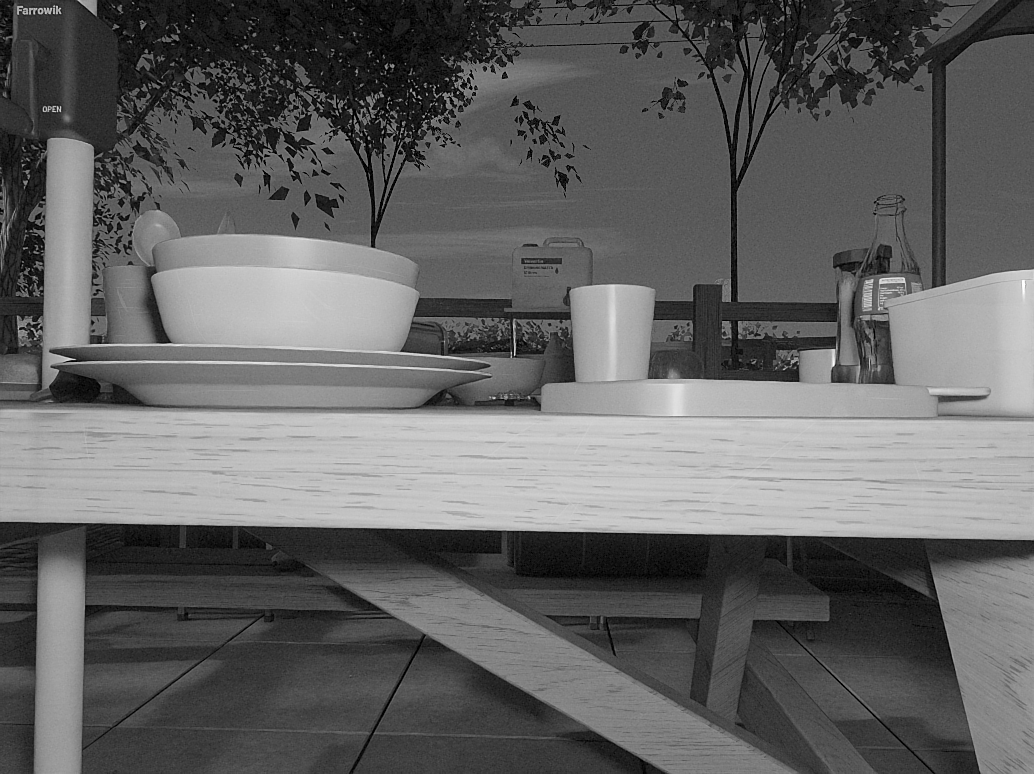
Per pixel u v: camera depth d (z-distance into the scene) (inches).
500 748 62.94
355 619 99.46
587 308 23.75
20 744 62.71
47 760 25.77
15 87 25.17
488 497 10.29
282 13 241.28
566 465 10.25
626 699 28.07
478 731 66.08
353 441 10.37
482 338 532.82
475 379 15.96
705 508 10.16
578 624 98.33
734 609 37.46
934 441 10.06
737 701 40.45
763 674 37.10
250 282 13.69
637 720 28.04
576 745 63.65
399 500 10.33
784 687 35.42
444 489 10.31
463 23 228.81
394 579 28.49
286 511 10.40
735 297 184.75
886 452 10.08
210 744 63.02
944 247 111.71
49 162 26.18
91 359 13.61
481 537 137.20
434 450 10.33
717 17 171.34
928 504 10.05
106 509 10.50
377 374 13.17
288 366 12.16
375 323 14.99
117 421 10.51
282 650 86.82
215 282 13.75
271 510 10.40
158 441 10.48
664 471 10.20
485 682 77.65
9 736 64.16
